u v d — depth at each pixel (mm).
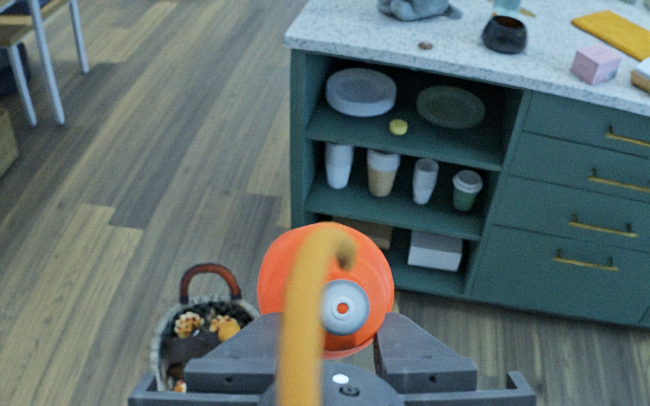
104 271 1797
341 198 1675
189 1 3345
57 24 2993
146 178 2149
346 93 1531
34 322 1597
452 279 1867
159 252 1899
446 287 1839
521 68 1277
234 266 1913
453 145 1498
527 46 1329
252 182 2223
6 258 1745
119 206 2020
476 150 1498
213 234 2000
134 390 188
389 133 1495
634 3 1763
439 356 240
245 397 193
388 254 1903
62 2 2199
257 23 3203
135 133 2337
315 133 1451
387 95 1531
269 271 289
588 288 1749
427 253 1839
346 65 1718
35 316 1613
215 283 1849
